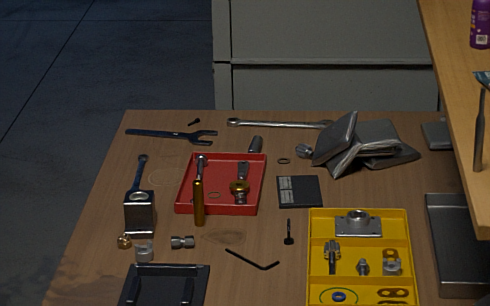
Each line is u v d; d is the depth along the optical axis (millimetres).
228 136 2223
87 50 5427
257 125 2262
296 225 1872
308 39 2389
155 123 2293
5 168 4194
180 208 1914
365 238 1785
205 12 5957
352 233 1806
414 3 2337
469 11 1651
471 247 1783
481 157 1138
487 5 1466
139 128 2271
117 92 4897
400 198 1956
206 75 5068
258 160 2099
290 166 2087
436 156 2113
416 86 2418
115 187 2022
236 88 2450
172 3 6124
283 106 2461
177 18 5870
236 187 1962
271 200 1960
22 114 4686
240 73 2434
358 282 1682
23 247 3629
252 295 1672
